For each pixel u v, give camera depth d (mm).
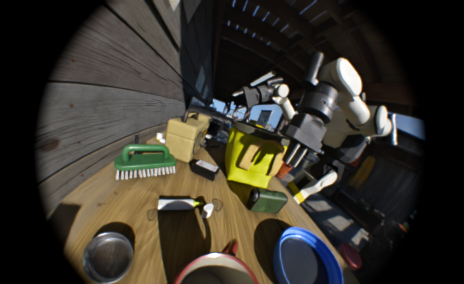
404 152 848
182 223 176
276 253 150
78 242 52
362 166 1759
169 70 469
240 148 343
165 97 560
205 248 148
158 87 437
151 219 155
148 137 502
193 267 76
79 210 85
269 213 281
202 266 91
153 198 197
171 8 204
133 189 190
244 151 342
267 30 934
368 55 474
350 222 1416
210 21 638
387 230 434
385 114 161
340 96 208
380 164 1367
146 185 218
